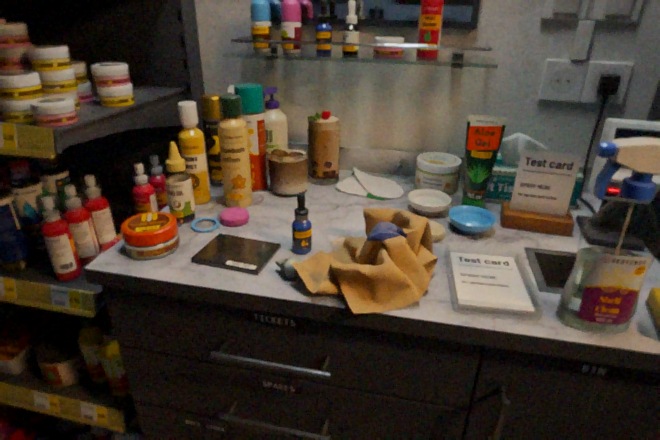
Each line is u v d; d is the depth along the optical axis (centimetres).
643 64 86.4
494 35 90.1
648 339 54.5
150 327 72.5
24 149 66.8
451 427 67.4
